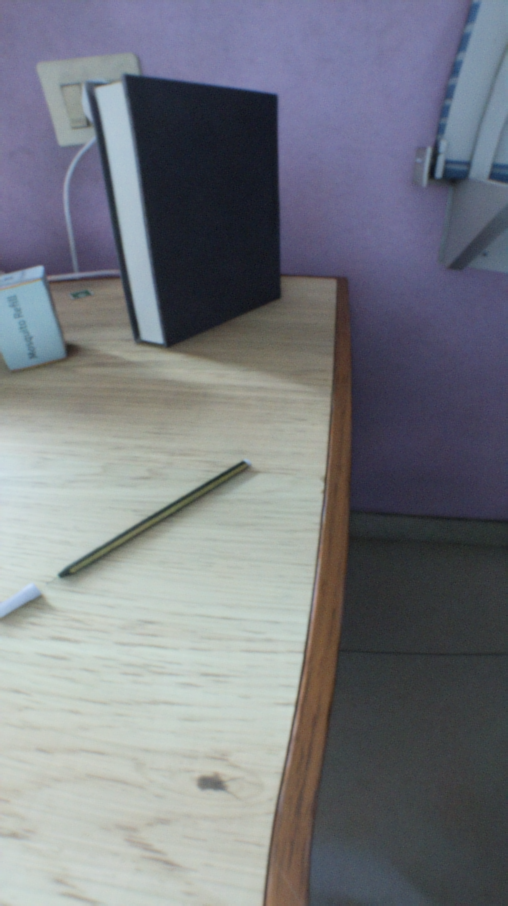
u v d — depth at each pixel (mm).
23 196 481
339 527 199
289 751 125
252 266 352
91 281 490
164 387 291
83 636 160
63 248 549
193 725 133
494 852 493
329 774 598
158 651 156
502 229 329
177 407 273
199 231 287
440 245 478
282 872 95
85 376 308
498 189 289
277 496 215
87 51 350
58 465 236
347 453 236
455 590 872
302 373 299
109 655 154
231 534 198
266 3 312
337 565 183
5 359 309
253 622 165
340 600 171
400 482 844
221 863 97
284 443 244
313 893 470
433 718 663
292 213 479
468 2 297
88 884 94
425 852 497
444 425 716
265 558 188
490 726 635
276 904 90
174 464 234
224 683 146
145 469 232
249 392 283
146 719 134
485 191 318
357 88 347
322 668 149
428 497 866
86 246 544
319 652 154
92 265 570
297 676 147
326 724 132
